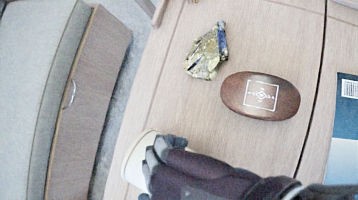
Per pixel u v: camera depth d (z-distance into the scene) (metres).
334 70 0.324
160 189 0.168
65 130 0.721
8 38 0.687
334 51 0.327
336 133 0.304
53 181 0.692
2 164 0.599
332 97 0.319
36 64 0.609
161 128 0.385
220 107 0.365
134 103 0.405
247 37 0.371
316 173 0.308
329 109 0.318
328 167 0.299
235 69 0.368
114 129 0.993
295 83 0.339
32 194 0.578
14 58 0.647
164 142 0.189
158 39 0.413
